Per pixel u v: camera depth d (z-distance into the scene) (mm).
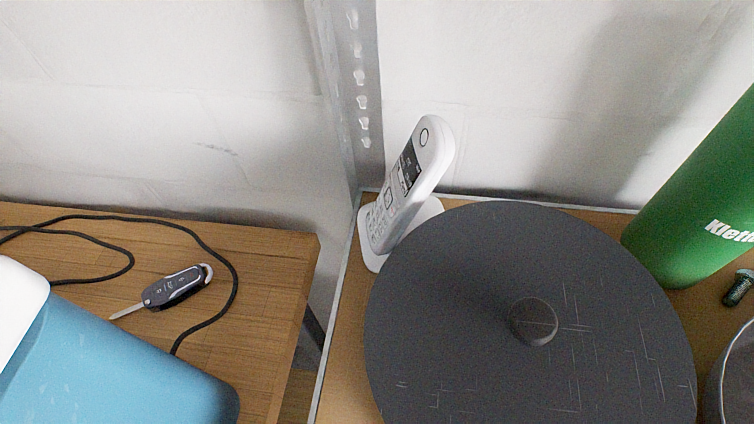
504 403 216
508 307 247
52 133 478
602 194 442
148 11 323
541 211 293
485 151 410
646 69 309
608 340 234
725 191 267
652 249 344
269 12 311
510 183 447
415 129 299
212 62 359
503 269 262
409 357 234
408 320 247
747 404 306
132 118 437
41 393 190
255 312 491
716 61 296
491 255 269
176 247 548
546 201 465
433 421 215
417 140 292
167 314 492
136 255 542
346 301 371
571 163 408
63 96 421
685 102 330
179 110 417
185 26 331
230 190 538
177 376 308
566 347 232
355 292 375
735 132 251
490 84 340
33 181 584
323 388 328
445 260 269
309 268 535
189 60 361
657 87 322
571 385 220
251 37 333
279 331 476
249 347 466
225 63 359
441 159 273
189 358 461
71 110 439
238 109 405
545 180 435
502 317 243
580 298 249
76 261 540
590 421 211
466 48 316
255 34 330
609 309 245
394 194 326
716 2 262
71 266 535
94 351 222
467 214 293
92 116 443
